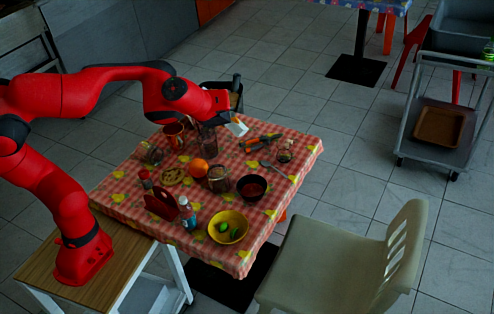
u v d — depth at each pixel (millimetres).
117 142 2920
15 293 2083
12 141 930
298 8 4396
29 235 2352
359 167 2594
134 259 1429
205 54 3780
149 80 1109
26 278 1398
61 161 2806
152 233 1440
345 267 1609
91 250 1376
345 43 3775
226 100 1161
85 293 1343
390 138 2778
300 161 1607
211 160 1642
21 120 935
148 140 1758
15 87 919
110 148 2876
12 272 2178
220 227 1363
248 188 1495
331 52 3670
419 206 1344
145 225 1427
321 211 2353
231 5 4559
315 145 1671
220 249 1329
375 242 1671
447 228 2217
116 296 1329
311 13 4286
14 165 1054
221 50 3818
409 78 3294
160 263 2162
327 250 1661
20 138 942
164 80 1112
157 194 1469
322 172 2581
